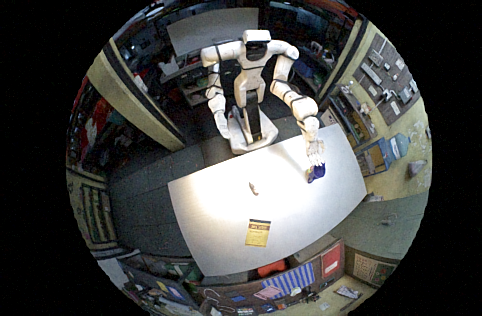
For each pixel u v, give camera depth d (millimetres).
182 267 762
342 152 775
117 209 1143
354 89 901
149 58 1633
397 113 355
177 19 1529
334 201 661
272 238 602
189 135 1611
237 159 750
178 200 662
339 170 729
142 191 1329
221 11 609
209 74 595
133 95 496
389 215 318
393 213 276
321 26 2307
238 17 803
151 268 605
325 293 298
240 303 368
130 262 388
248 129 1060
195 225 618
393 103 364
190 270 659
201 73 1147
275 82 571
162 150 1540
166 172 1440
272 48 402
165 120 1030
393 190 564
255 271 890
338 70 957
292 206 662
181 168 1463
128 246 872
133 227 1099
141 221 1168
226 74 1315
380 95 522
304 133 494
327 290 323
